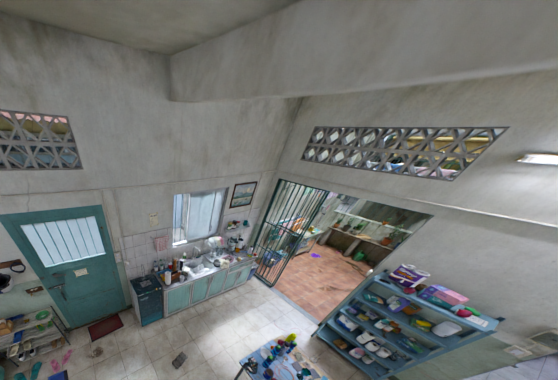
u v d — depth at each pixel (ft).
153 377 8.768
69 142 5.879
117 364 9.158
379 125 7.363
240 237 13.203
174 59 5.711
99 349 9.701
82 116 5.627
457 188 6.412
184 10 3.351
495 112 5.697
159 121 6.627
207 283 11.240
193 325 11.043
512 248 6.007
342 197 17.458
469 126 6.020
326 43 2.866
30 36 4.551
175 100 6.179
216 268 11.018
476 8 2.000
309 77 3.105
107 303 10.596
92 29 4.478
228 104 7.483
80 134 5.822
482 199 6.143
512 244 5.989
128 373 8.862
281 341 7.572
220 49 4.324
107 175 6.780
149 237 9.243
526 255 5.886
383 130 7.334
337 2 2.702
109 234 8.135
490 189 6.009
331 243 19.080
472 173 6.157
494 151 5.829
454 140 6.273
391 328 8.251
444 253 6.948
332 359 9.938
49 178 6.068
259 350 7.469
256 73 3.777
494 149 5.822
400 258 7.815
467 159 12.175
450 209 6.610
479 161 6.028
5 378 8.619
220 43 4.290
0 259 6.765
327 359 9.919
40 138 5.508
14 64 4.647
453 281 6.978
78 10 3.710
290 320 11.700
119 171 6.893
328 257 17.493
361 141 7.913
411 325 7.432
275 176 11.109
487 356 6.939
